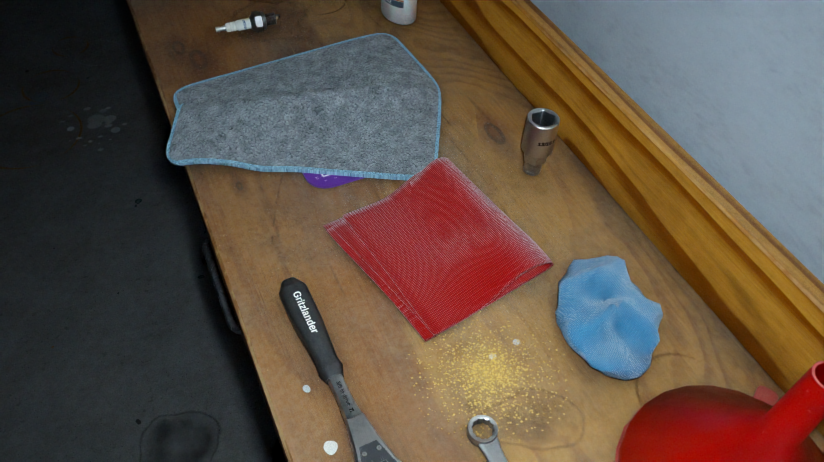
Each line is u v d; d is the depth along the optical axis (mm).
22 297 1662
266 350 549
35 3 2500
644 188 626
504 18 764
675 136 613
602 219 657
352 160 686
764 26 498
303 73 775
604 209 666
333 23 858
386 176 674
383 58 804
